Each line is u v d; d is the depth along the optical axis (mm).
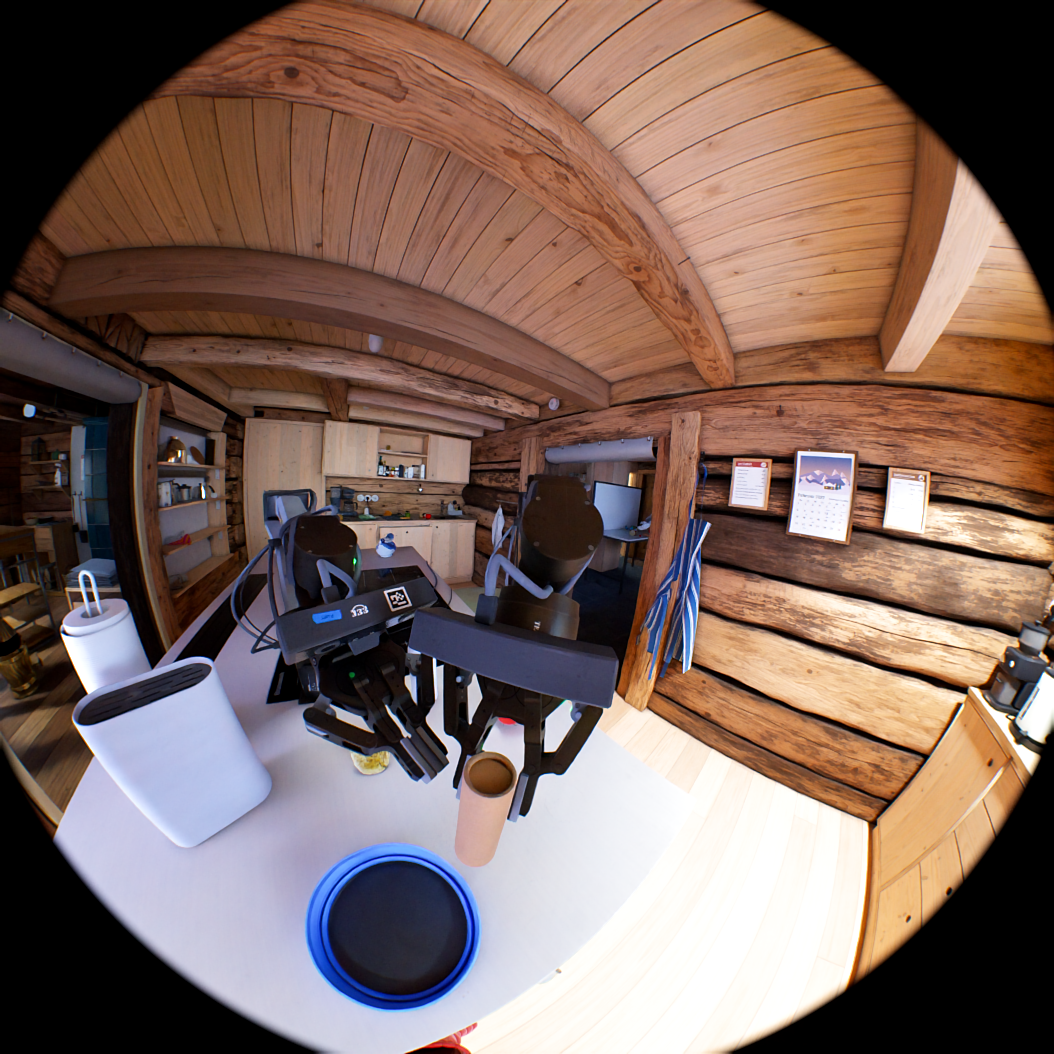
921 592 360
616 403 1561
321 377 1287
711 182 264
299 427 2287
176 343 589
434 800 247
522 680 117
